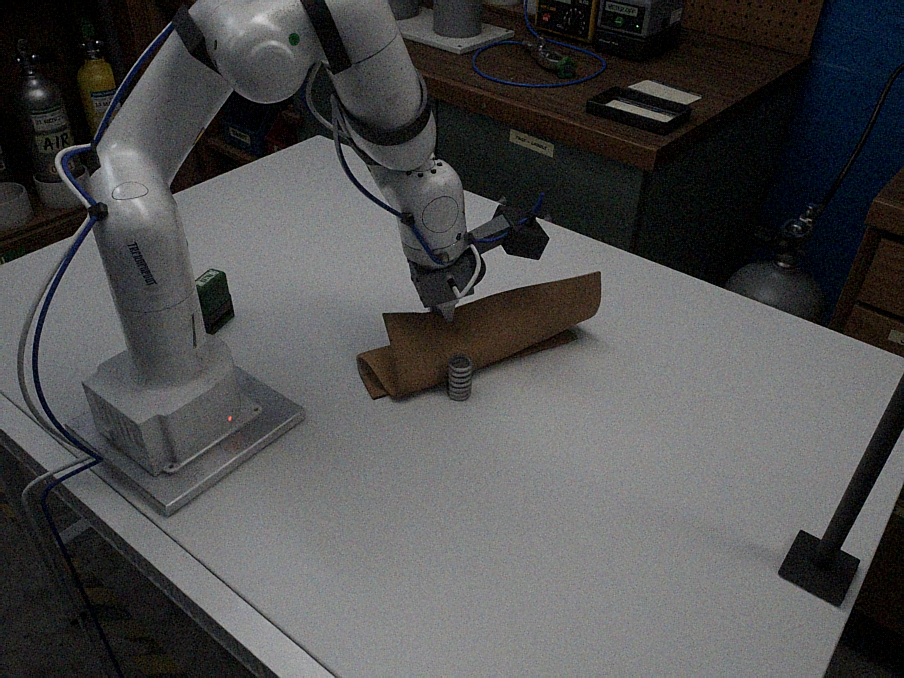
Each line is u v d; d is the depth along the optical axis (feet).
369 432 2.901
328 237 4.041
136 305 2.408
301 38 2.179
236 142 6.861
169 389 2.608
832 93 5.316
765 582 2.421
